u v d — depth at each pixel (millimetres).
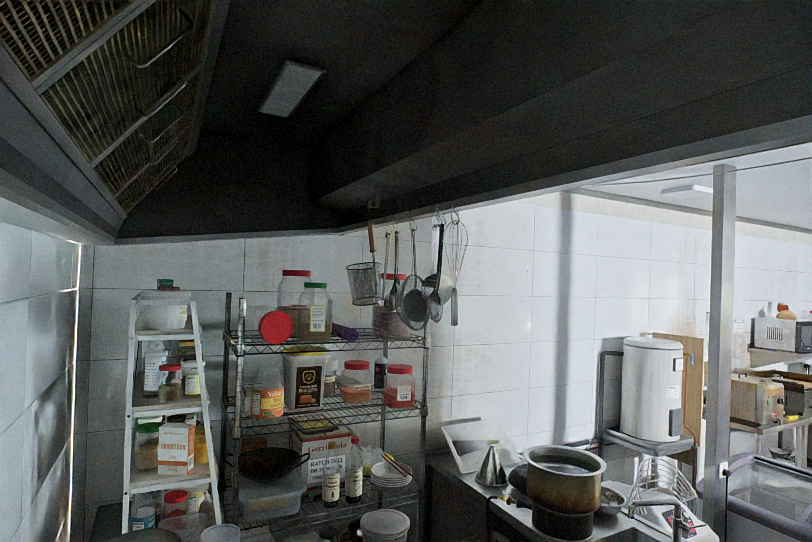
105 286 1917
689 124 785
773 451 4260
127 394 1356
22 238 1129
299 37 1253
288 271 2007
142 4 640
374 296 1874
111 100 836
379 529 2040
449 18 1135
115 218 1703
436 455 2626
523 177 1153
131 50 742
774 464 2735
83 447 1882
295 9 1119
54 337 1502
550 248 3079
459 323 2744
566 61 827
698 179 2801
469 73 1100
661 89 771
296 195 2283
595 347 3287
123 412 1949
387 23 1168
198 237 1989
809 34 585
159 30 769
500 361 2888
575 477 1740
